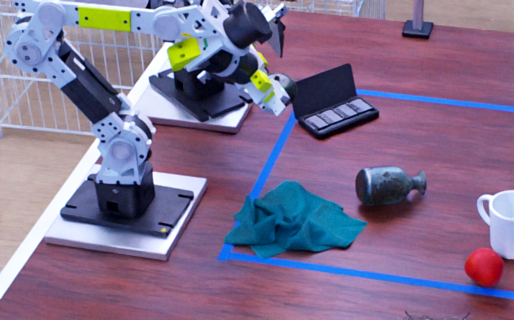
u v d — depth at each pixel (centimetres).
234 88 244.1
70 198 214.4
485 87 247.4
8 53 193.4
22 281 200.2
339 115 237.5
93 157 230.3
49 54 192.8
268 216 212.9
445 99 243.9
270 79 200.1
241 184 221.4
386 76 252.0
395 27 269.5
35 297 196.8
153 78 248.2
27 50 191.6
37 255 205.8
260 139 233.5
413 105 242.4
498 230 198.6
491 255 192.8
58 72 194.7
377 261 202.3
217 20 190.3
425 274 199.2
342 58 258.6
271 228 206.1
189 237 208.9
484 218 206.1
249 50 201.4
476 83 248.8
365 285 197.3
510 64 254.9
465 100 243.5
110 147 201.4
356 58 258.5
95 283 199.3
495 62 255.7
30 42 191.0
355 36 266.5
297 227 205.2
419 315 191.0
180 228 208.7
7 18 465.3
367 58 258.3
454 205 214.6
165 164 227.3
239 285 198.1
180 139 234.2
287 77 208.6
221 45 188.1
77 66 197.2
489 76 251.0
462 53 259.2
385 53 259.9
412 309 192.2
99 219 209.1
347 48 262.1
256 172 224.4
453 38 264.7
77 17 188.4
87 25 188.5
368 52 260.5
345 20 272.7
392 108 241.6
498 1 467.3
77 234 207.4
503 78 250.2
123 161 202.9
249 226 205.6
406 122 237.3
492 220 199.0
